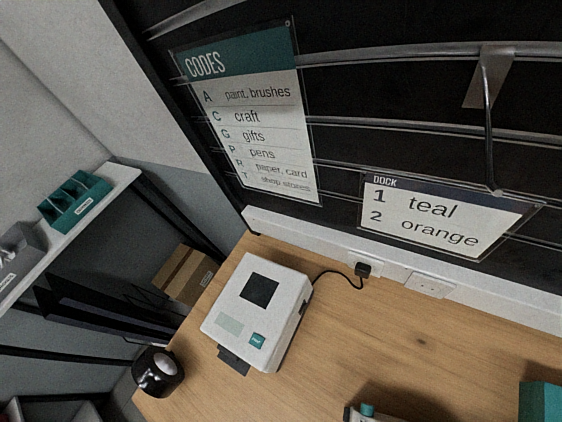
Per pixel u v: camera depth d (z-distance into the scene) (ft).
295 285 1.553
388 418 1.174
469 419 1.145
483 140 0.646
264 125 1.097
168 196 3.866
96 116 2.493
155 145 2.326
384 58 0.616
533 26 0.394
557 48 0.418
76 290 3.095
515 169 0.657
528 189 0.680
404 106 0.697
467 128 0.681
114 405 4.348
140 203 4.221
